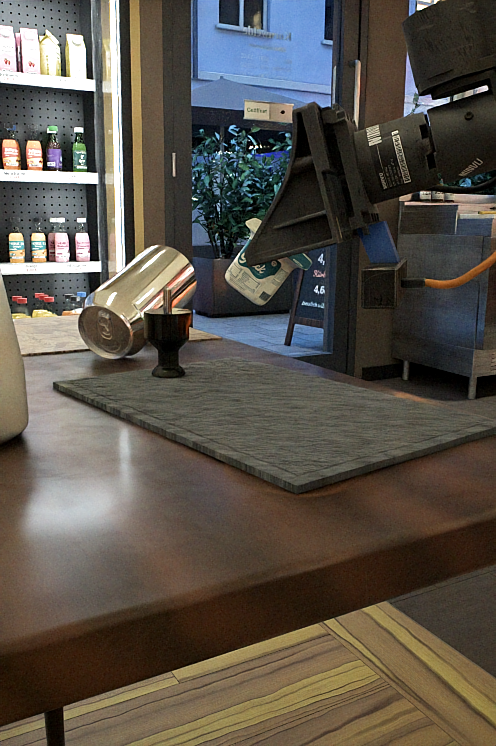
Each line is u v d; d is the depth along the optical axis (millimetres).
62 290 2923
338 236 527
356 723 1261
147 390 504
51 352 657
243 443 386
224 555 267
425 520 300
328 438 396
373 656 1457
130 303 612
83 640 222
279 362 629
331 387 518
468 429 417
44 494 325
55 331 773
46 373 576
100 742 1210
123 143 2484
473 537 306
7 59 2527
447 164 524
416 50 516
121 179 2521
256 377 548
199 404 468
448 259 3554
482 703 1316
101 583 246
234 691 1345
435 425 425
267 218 551
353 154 527
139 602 234
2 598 236
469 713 1289
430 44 506
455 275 3523
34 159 2640
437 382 3933
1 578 249
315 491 331
